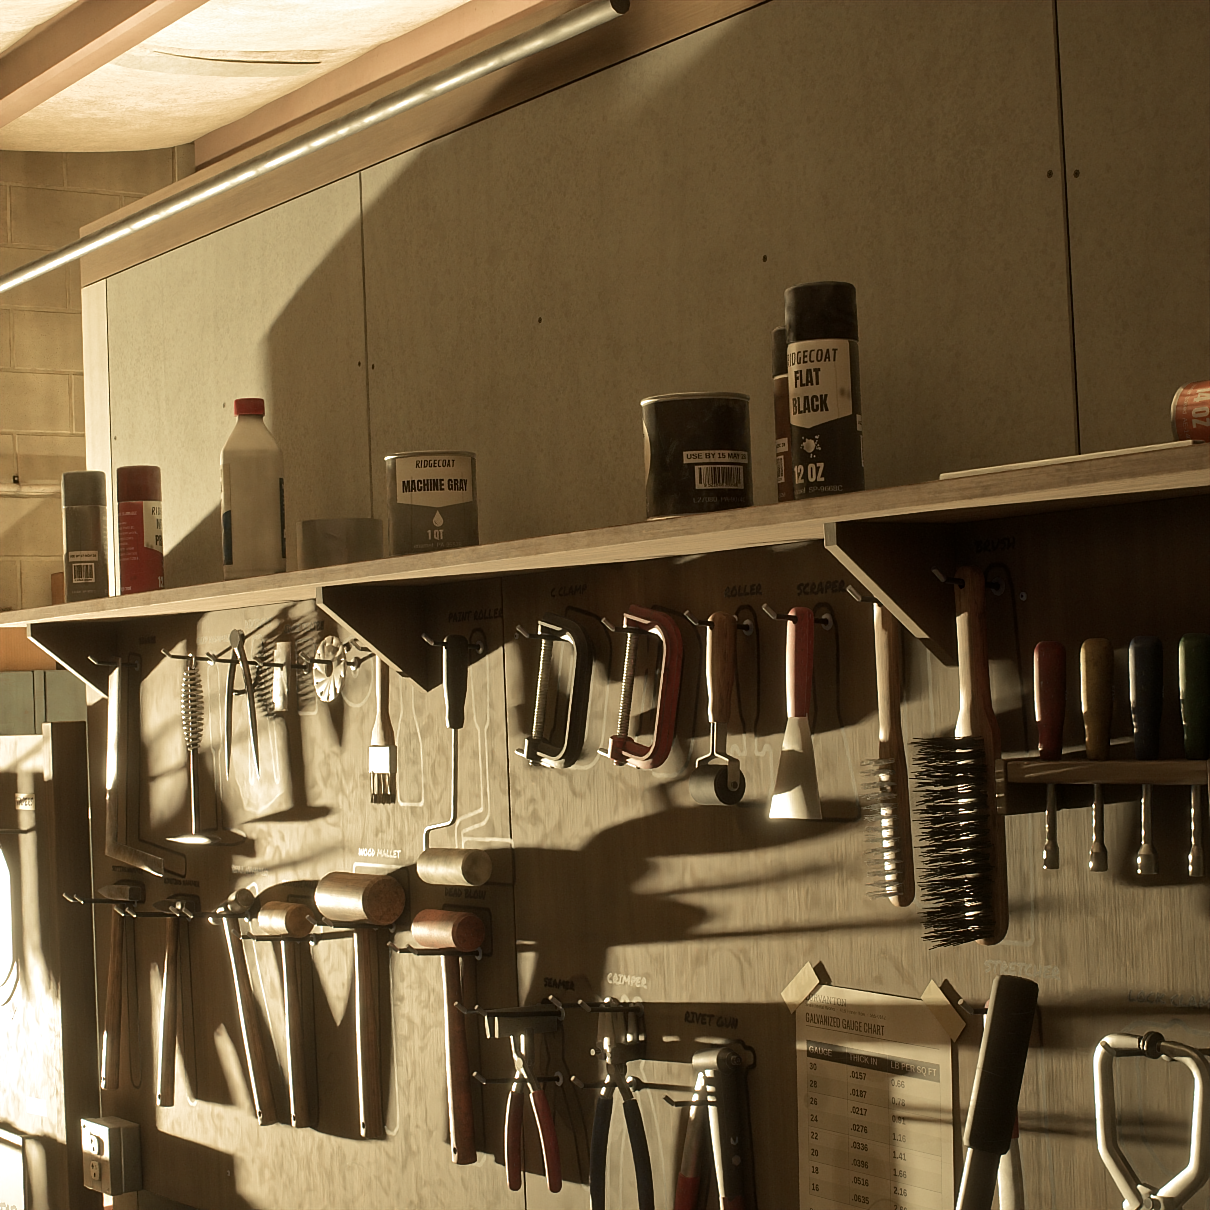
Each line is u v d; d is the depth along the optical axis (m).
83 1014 3.682
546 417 2.668
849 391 2.058
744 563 2.324
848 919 2.202
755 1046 2.318
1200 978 1.856
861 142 2.225
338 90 6.262
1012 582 2.021
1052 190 2.023
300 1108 3.056
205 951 3.337
